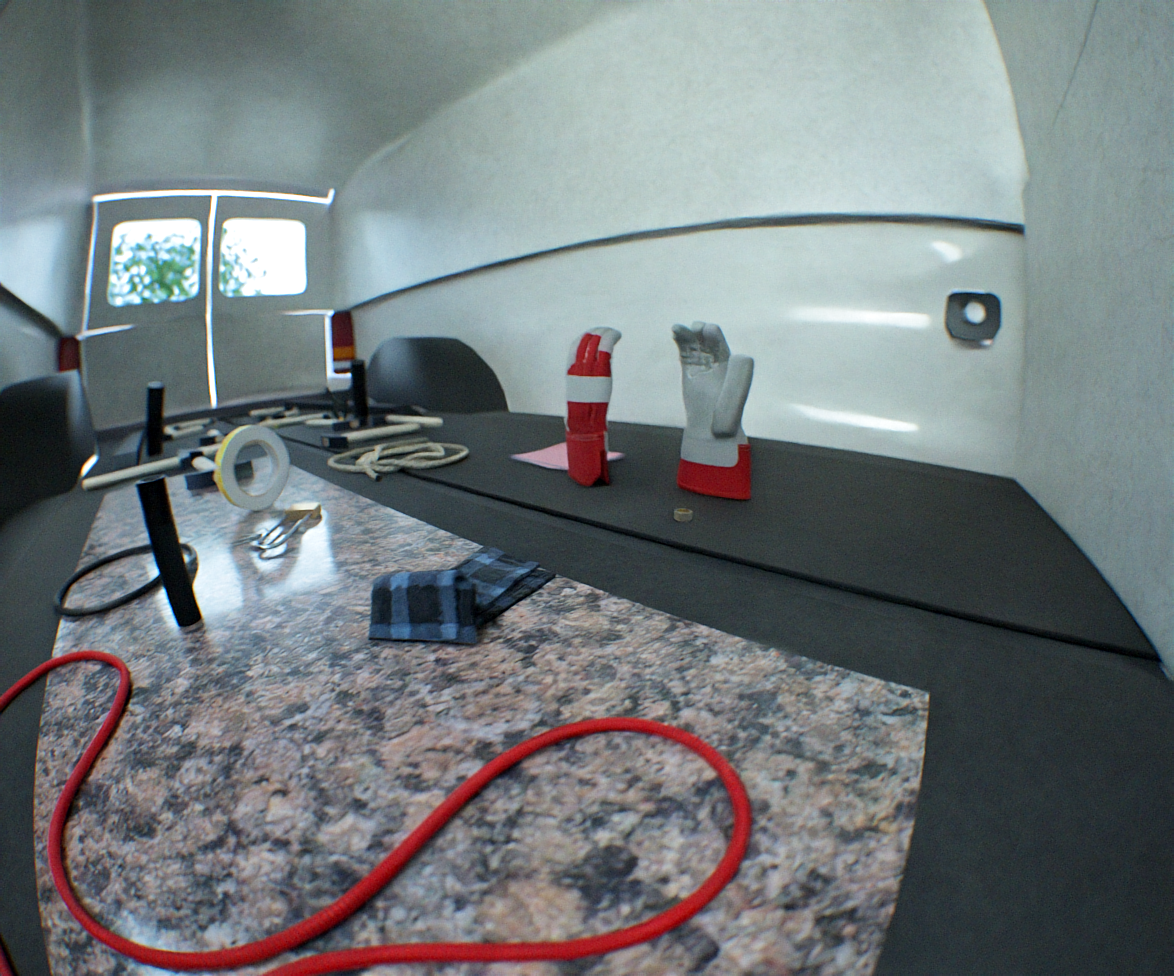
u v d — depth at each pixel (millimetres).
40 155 459
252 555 406
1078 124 256
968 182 717
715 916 117
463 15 975
